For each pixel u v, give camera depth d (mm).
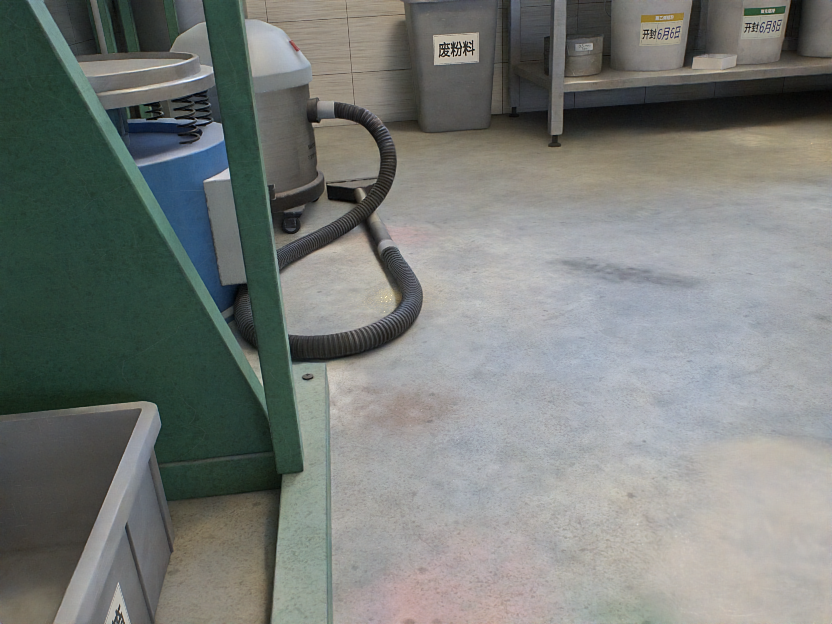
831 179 1913
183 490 854
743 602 682
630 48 2484
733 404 982
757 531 765
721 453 887
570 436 936
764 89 3090
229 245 1270
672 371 1069
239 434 837
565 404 1004
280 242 1686
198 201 1217
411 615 689
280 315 733
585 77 2430
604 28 2917
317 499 771
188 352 788
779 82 3085
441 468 889
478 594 707
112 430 732
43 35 647
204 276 1259
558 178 2062
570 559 743
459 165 2259
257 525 814
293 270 1519
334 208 1910
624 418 966
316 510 755
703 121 2665
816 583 698
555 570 730
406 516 814
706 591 696
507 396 1031
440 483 864
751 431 925
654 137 2470
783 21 2481
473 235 1660
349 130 2862
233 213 1248
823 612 667
